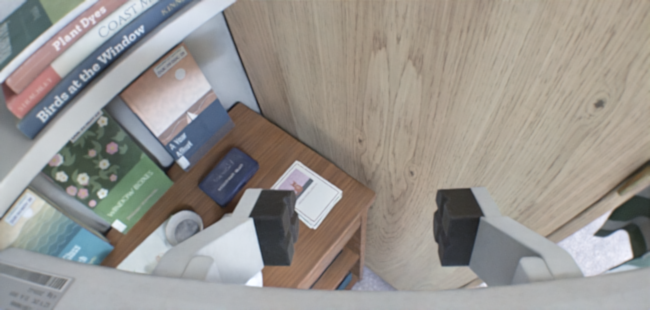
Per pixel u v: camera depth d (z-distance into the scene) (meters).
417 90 0.348
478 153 0.353
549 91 0.233
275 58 0.507
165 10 0.254
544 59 0.217
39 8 0.210
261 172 0.571
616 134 0.209
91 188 0.446
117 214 0.500
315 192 0.542
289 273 0.480
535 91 0.243
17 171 0.202
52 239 0.414
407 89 0.358
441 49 0.284
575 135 0.241
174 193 0.564
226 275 0.081
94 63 0.226
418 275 0.872
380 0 0.287
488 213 0.080
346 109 0.481
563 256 0.061
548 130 0.260
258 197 0.094
